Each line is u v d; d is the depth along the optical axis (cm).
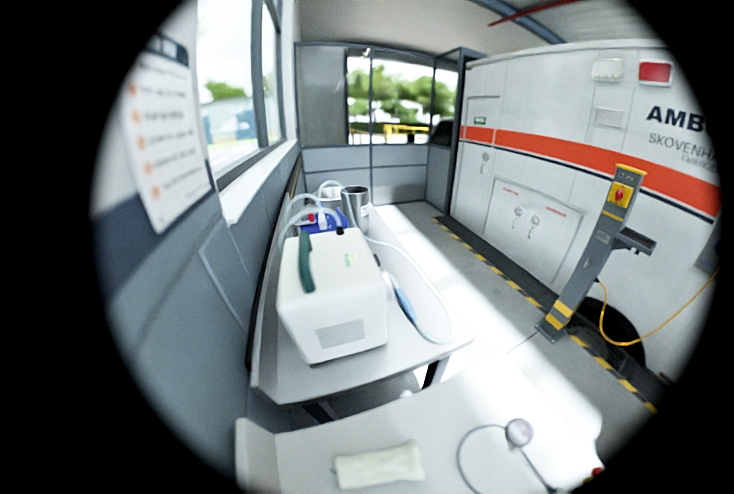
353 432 24.2
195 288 20.1
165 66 13.1
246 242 42.1
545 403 27.0
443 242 238.5
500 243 222.5
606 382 85.2
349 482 15.8
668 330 75.3
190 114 20.3
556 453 18.9
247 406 22.3
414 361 36.6
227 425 15.6
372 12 279.3
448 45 426.4
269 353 30.8
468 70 213.2
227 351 23.2
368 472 16.9
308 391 29.3
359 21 312.2
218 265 27.5
